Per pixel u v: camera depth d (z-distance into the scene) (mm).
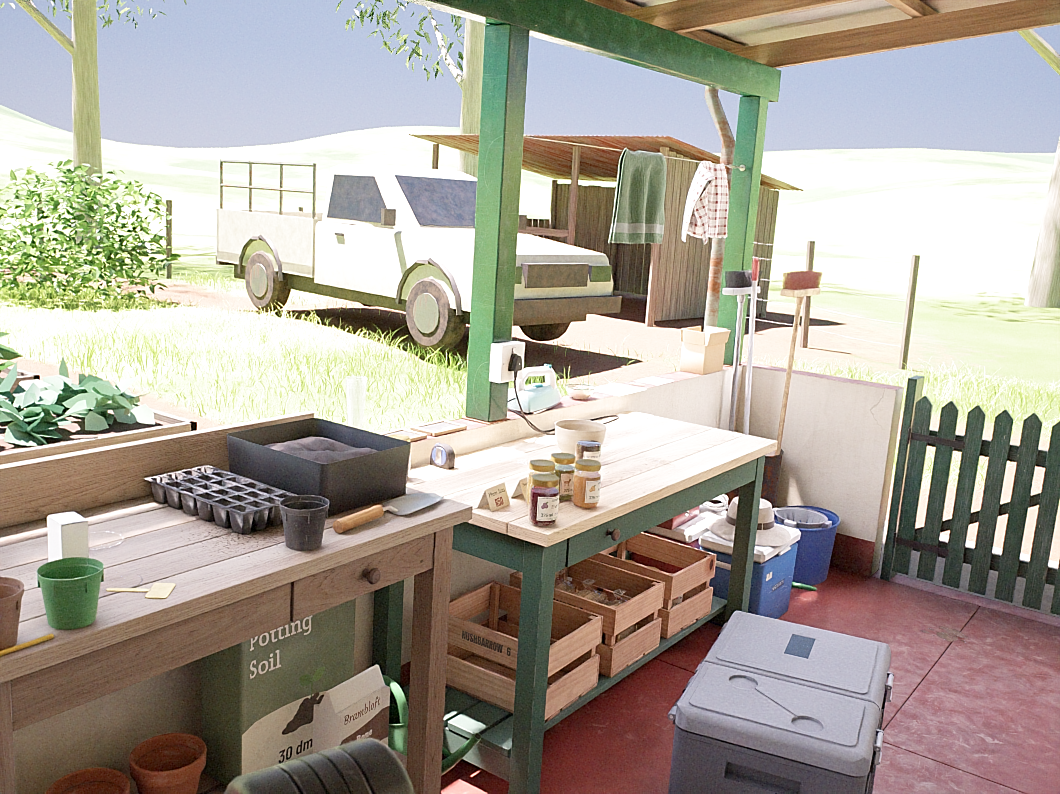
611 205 16947
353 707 2210
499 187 2998
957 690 3391
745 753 2113
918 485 4240
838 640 2549
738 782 2130
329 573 1924
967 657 3654
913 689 3379
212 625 1719
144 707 2256
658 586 3140
